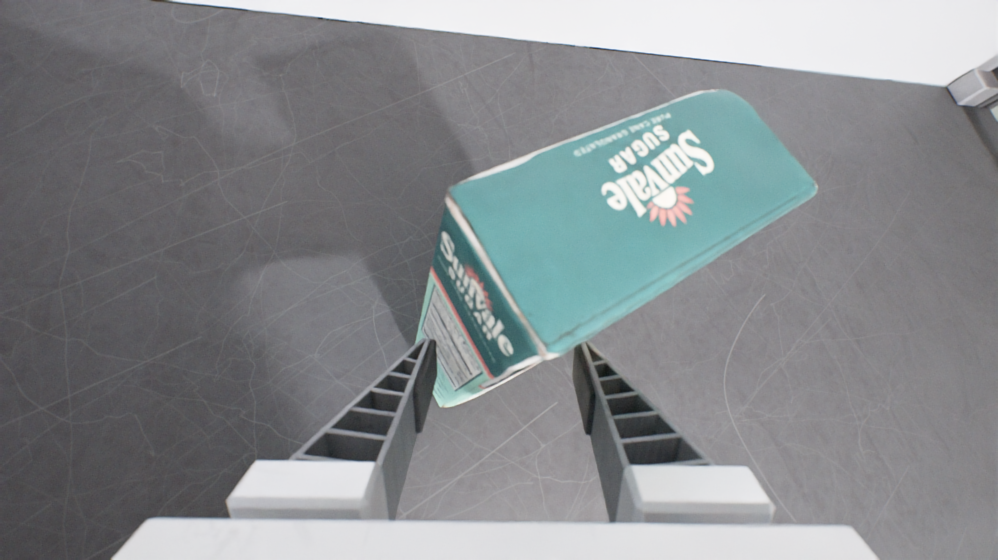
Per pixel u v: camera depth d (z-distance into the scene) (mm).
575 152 93
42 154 229
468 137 301
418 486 218
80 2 265
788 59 413
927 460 301
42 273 210
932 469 300
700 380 279
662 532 76
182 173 244
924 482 294
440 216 274
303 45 294
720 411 275
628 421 116
